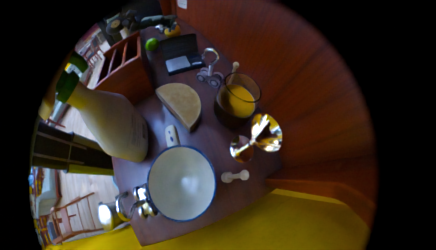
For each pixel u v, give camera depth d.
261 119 0.154
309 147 0.151
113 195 1.070
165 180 0.200
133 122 0.161
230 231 0.292
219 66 0.259
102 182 1.061
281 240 0.159
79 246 0.478
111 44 0.290
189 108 0.219
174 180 0.228
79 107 0.054
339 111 0.055
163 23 0.144
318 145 0.126
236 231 0.278
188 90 0.221
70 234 0.447
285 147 0.224
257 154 0.254
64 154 0.225
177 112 0.216
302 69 0.082
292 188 0.151
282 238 0.162
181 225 0.238
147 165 0.237
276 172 0.246
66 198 0.955
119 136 0.128
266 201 0.360
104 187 1.062
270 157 0.256
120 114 0.123
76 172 0.336
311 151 0.148
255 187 0.251
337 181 0.058
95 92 0.066
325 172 0.091
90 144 0.427
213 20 0.151
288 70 0.112
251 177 0.251
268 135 0.167
